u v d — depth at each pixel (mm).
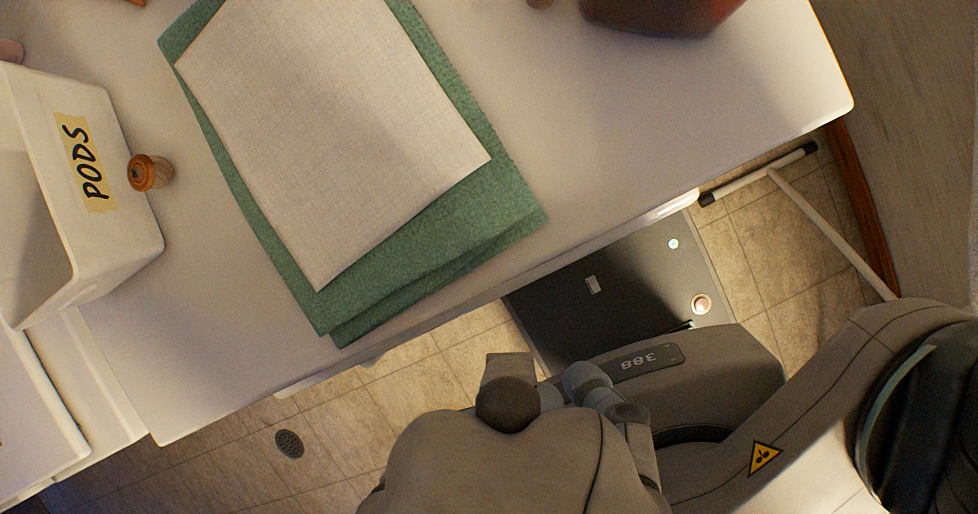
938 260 808
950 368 146
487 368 173
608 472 115
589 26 269
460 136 276
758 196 1102
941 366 150
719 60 260
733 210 1122
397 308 314
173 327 378
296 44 279
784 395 227
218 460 1632
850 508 194
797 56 250
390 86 276
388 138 284
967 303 761
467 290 321
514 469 117
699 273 929
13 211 319
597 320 987
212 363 378
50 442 434
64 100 286
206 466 1657
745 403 271
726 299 931
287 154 297
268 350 362
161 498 1781
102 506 1917
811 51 247
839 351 206
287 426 1515
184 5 306
